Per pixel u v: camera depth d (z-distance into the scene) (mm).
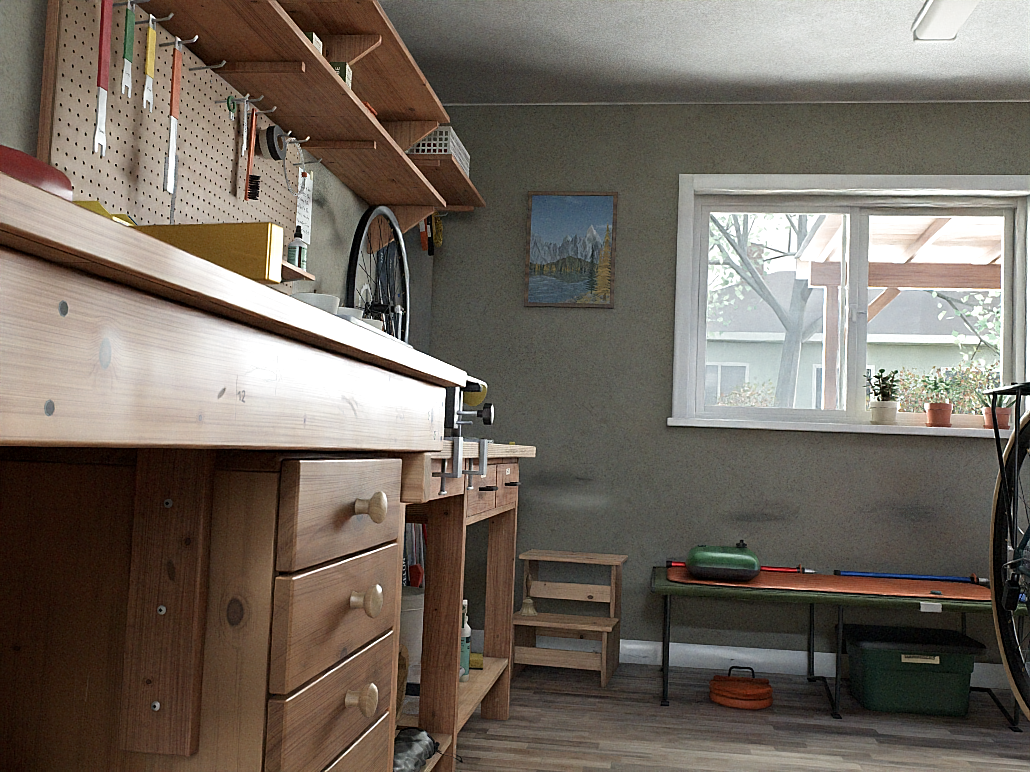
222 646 856
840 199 4353
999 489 2390
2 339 444
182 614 842
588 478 4332
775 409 4336
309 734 905
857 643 3568
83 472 883
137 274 514
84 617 874
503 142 4483
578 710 3432
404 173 3070
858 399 4327
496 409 4406
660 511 4282
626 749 3002
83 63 1727
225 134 2288
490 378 4419
